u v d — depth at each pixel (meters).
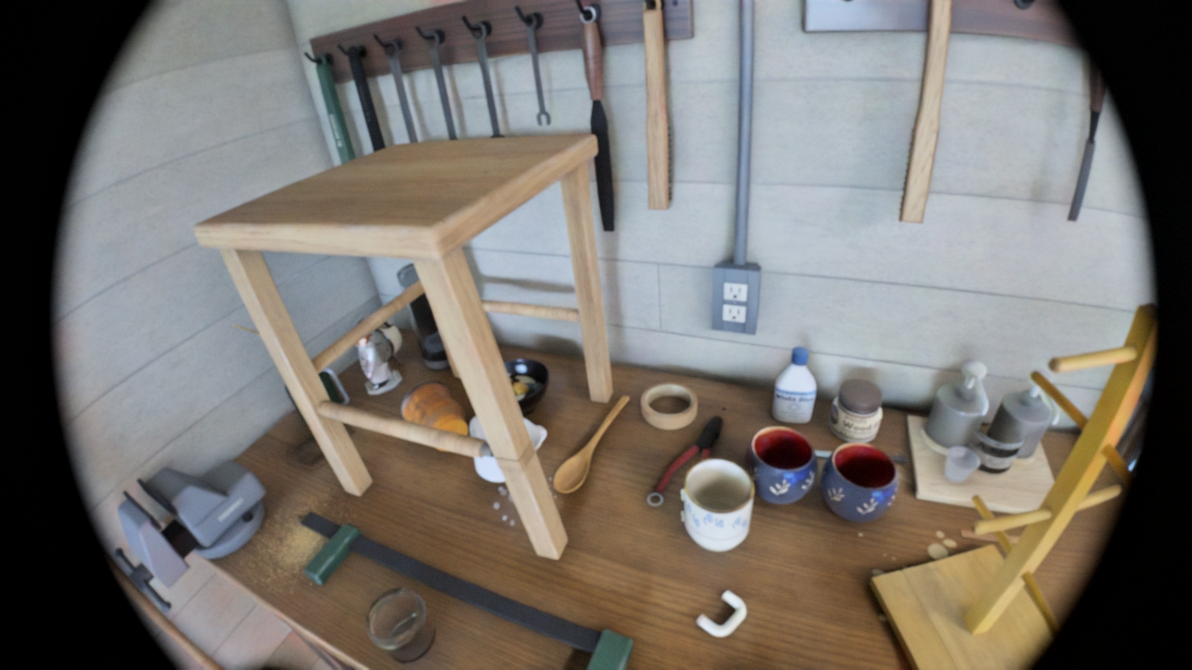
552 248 0.881
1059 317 0.603
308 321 0.978
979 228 0.595
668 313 0.857
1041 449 0.628
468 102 0.792
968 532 0.553
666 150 0.659
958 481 0.610
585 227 0.677
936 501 0.602
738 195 0.686
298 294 0.948
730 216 0.724
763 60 0.599
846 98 0.584
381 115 0.873
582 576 0.576
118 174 0.612
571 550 0.609
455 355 0.452
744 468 0.645
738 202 0.691
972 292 0.639
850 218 0.658
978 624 0.427
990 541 0.538
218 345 0.804
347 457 0.683
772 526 0.608
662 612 0.528
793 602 0.519
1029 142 0.521
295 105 0.881
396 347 0.999
